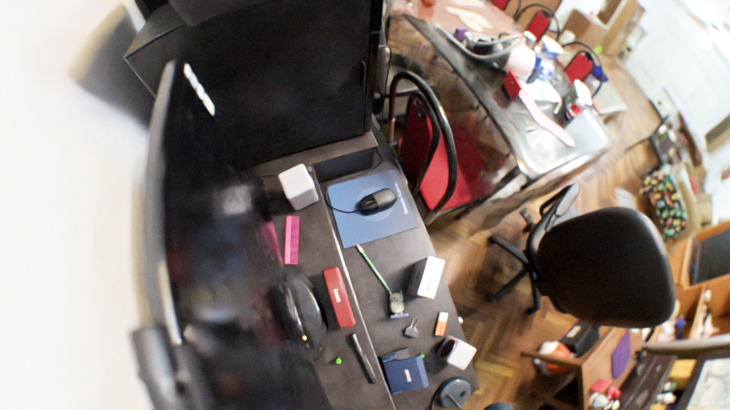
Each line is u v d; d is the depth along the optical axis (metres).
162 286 0.112
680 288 0.536
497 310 1.216
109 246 0.212
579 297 0.583
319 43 0.334
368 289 0.611
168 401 0.068
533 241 0.897
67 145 0.153
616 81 2.335
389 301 0.582
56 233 0.125
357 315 0.479
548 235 0.732
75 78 0.153
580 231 0.546
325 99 0.463
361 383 0.424
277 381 0.205
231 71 0.325
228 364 0.140
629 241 0.342
